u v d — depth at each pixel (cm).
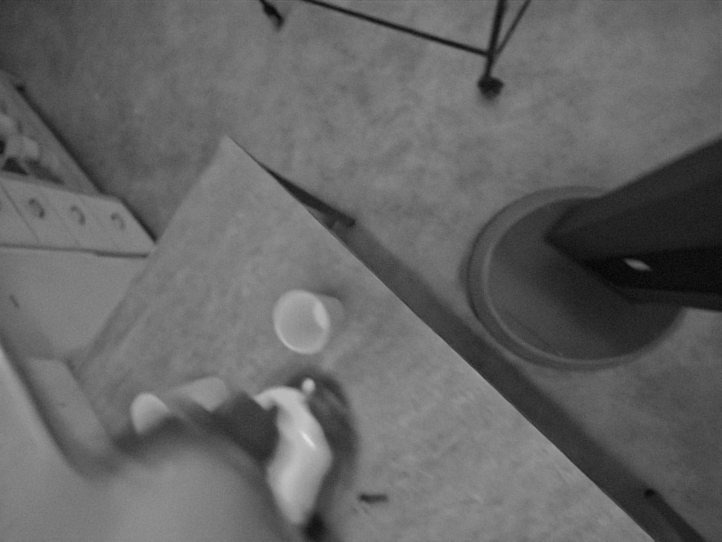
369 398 48.9
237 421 15.1
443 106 121.9
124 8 189.0
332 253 51.4
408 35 127.0
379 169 131.0
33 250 107.6
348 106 136.3
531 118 111.0
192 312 62.4
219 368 59.8
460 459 44.0
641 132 100.0
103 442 10.8
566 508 39.5
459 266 119.3
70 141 207.5
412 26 126.5
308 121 143.4
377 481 48.4
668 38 97.9
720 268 44.2
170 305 64.5
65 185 173.2
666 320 77.6
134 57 185.7
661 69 98.4
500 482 42.2
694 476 95.0
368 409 49.0
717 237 39.3
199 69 167.4
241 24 157.5
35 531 6.3
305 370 53.1
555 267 86.0
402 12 128.0
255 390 56.7
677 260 50.0
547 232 86.1
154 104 179.5
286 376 54.4
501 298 90.8
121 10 190.0
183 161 171.2
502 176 114.2
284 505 41.2
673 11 97.5
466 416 43.8
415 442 46.3
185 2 171.3
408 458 46.7
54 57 214.2
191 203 62.7
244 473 7.9
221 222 59.9
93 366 73.2
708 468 93.9
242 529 7.0
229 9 160.3
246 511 7.3
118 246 142.2
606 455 102.7
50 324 95.4
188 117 170.1
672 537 96.8
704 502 94.2
